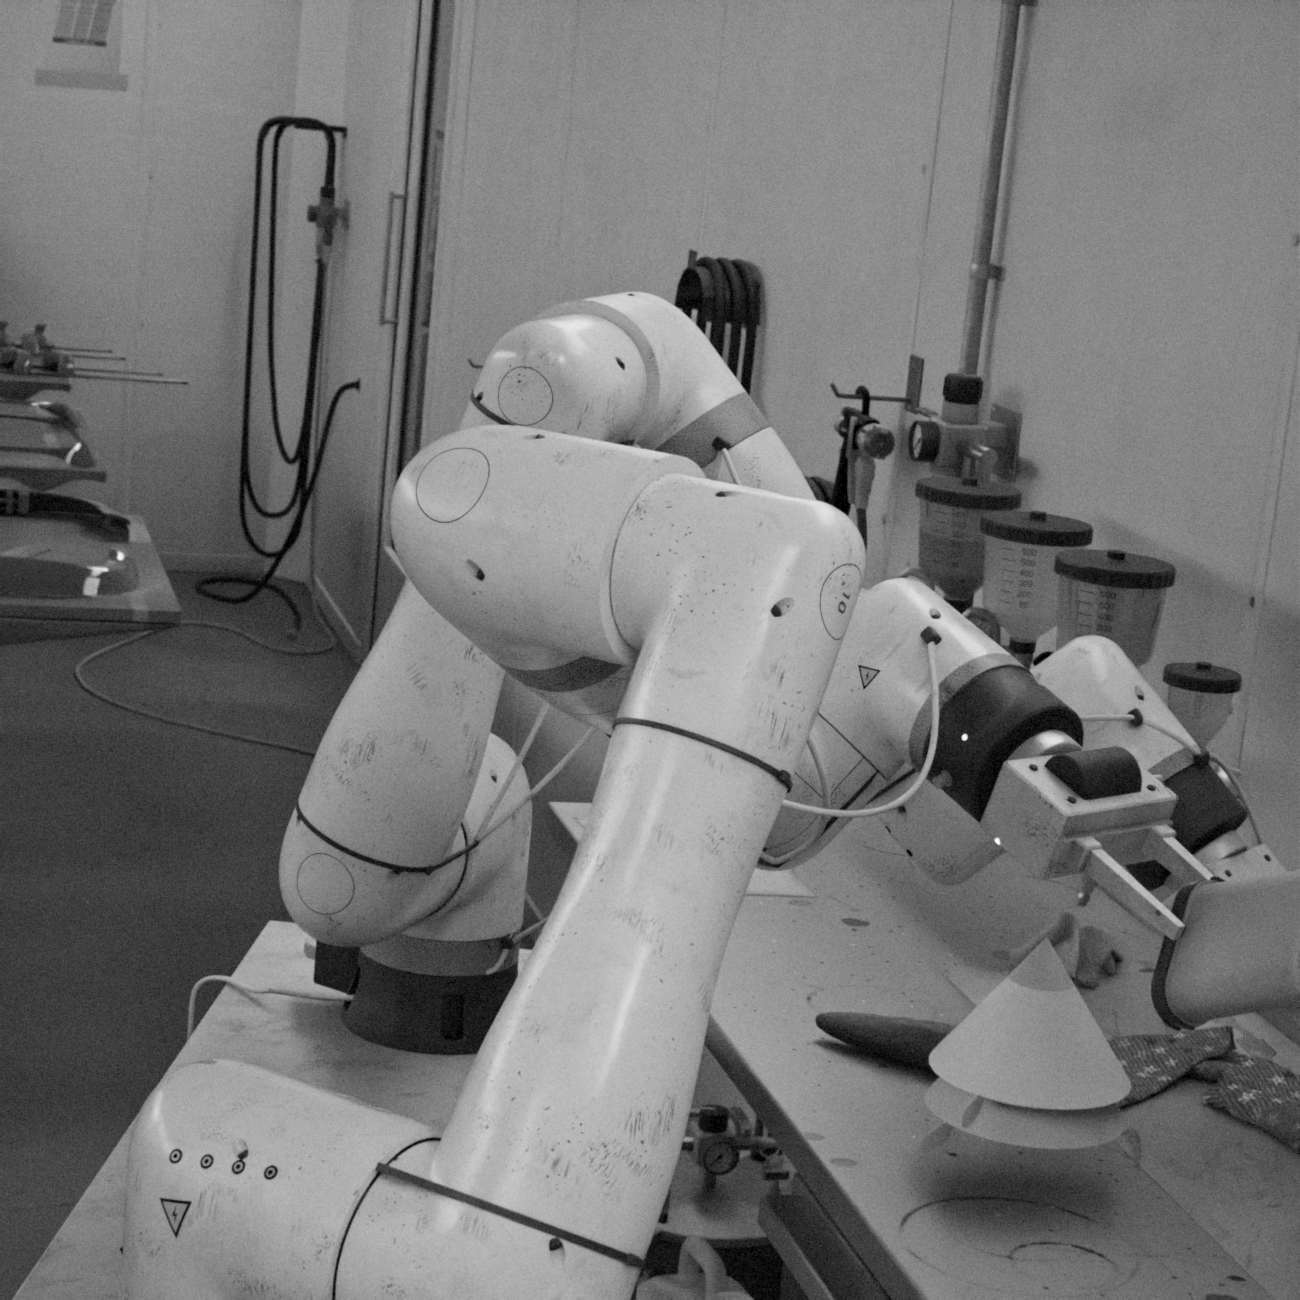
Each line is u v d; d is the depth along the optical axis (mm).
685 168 4723
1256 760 2708
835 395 3618
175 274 8411
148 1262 1611
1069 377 3168
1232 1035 2469
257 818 6140
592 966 1548
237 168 8386
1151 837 1953
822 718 2039
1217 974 1817
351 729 2213
